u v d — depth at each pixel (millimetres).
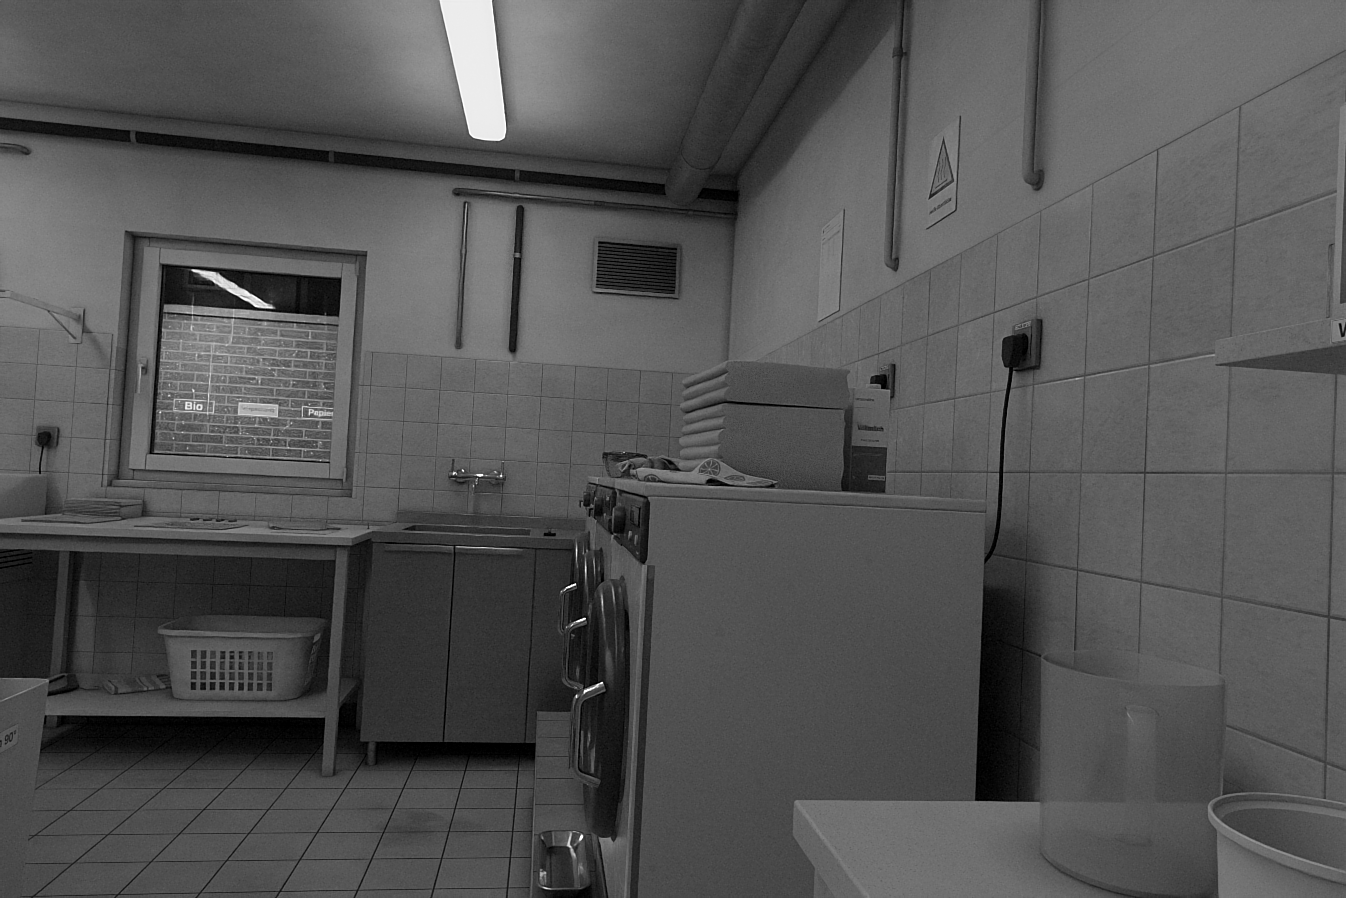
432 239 4119
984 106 1817
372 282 4078
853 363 2492
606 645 1502
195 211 3982
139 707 3357
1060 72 1546
